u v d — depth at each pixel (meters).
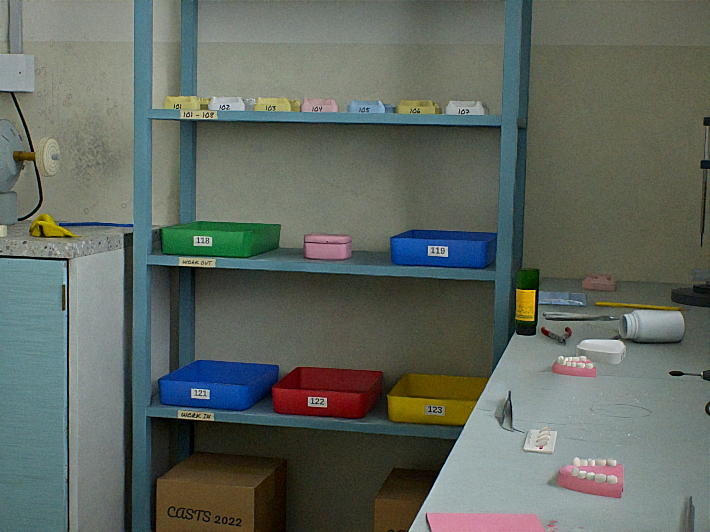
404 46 2.626
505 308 2.324
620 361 1.594
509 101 2.282
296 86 2.686
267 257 2.479
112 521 2.511
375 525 2.448
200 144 2.746
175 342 2.808
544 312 1.996
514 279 2.585
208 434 2.815
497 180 2.614
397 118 2.332
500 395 1.367
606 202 2.570
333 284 2.714
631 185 2.556
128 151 2.784
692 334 1.849
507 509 0.941
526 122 2.546
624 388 1.423
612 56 2.537
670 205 2.543
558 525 0.905
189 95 2.695
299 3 2.665
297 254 2.559
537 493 0.986
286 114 2.378
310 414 2.454
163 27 2.736
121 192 2.798
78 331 2.307
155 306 2.695
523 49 2.532
